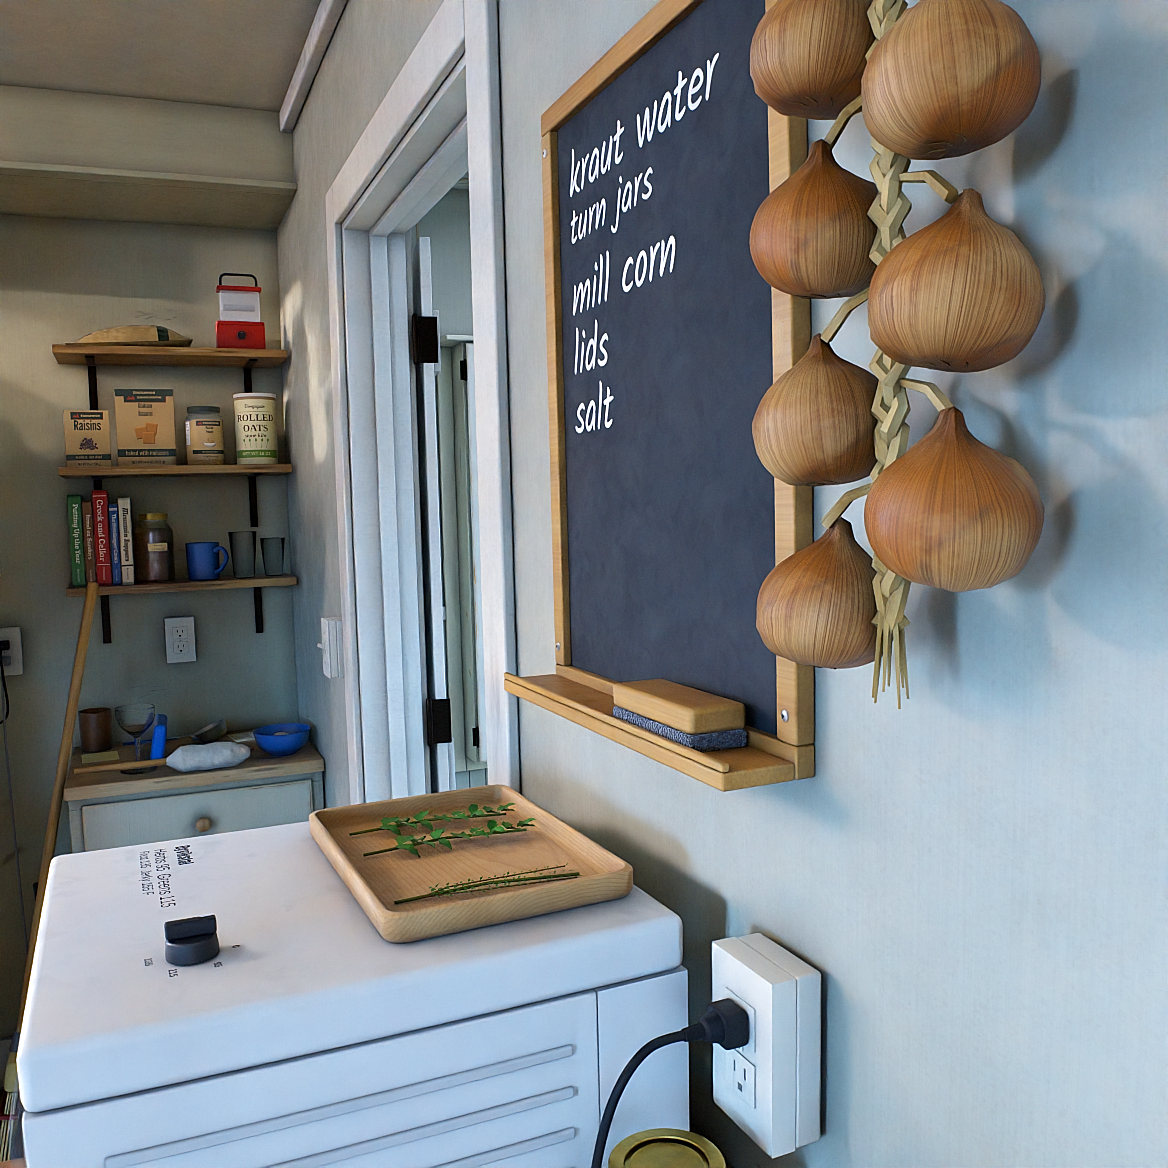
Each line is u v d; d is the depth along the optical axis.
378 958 0.651
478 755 2.948
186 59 2.105
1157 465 0.417
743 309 0.681
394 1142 0.626
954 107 0.403
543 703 0.890
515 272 1.092
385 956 0.654
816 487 0.632
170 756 2.333
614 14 0.845
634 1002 0.695
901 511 0.420
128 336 2.434
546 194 0.960
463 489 2.911
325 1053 0.610
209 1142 0.579
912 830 0.568
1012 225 0.479
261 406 2.612
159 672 2.696
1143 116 0.411
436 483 2.021
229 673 2.768
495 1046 0.654
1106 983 0.452
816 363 0.502
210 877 0.803
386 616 1.989
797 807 0.669
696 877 0.800
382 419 1.962
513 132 1.075
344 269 1.927
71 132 2.239
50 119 2.220
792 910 0.680
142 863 0.838
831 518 0.516
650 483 0.818
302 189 2.327
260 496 2.772
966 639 0.523
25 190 2.305
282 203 2.497
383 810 0.929
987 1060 0.522
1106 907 0.451
